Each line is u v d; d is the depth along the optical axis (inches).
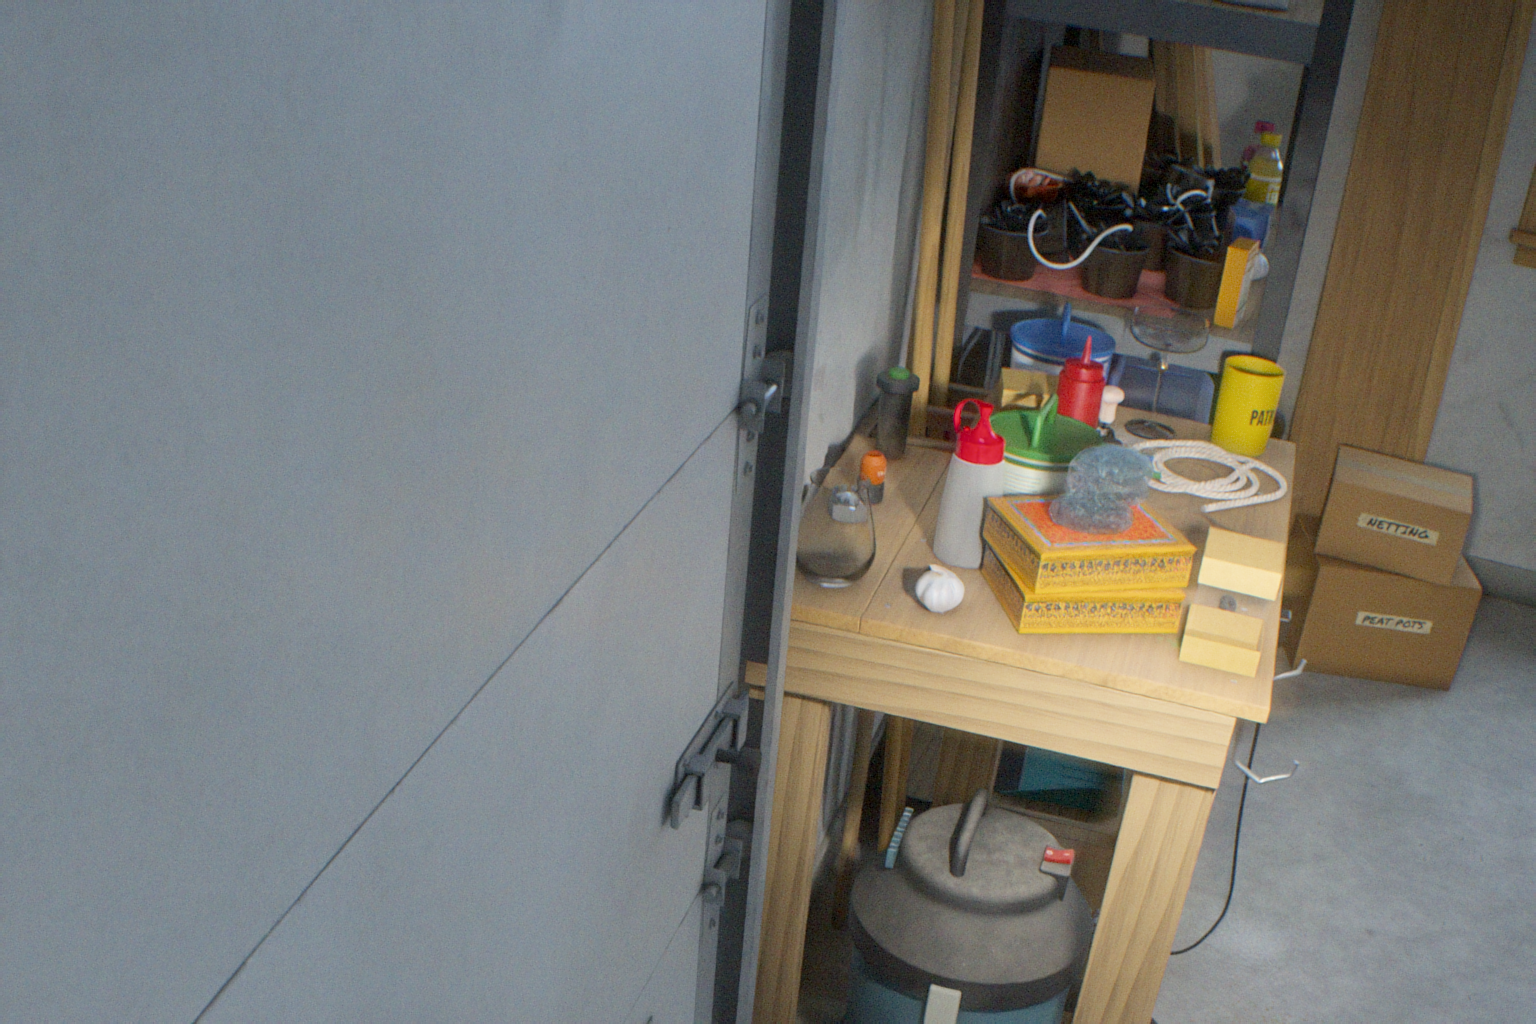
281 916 35.18
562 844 52.21
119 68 22.48
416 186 32.02
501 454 39.80
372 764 37.56
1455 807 125.09
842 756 110.25
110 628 26.58
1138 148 99.20
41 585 24.53
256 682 31.64
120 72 22.53
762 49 50.11
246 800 32.47
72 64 21.50
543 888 51.54
